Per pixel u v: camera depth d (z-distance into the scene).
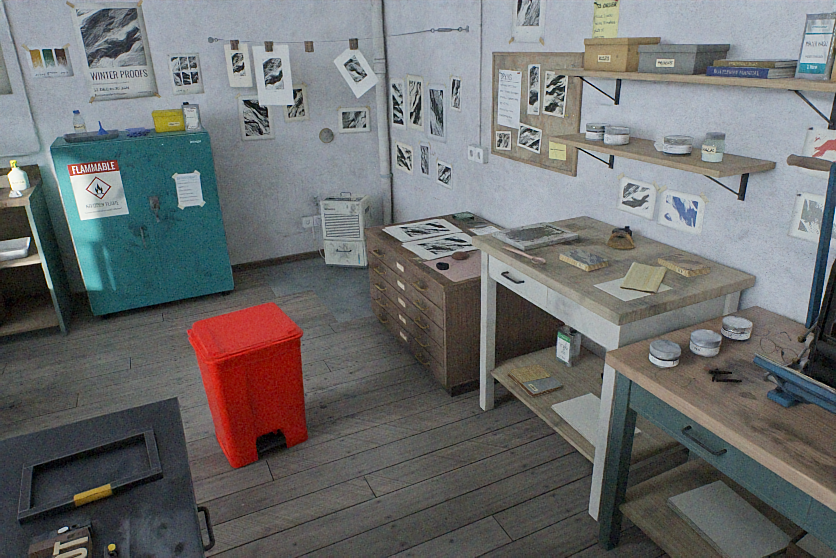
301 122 4.422
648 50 1.938
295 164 4.510
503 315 2.819
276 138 4.382
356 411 2.796
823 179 1.743
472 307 2.720
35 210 3.442
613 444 1.848
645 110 2.311
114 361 3.315
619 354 1.727
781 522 1.820
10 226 3.798
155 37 3.824
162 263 3.824
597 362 2.722
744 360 1.671
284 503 2.246
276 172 4.467
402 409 2.800
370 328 3.603
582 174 2.720
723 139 1.853
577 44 2.584
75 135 3.651
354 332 3.560
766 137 1.880
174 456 1.141
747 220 1.999
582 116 2.645
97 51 3.708
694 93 2.093
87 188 3.488
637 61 2.062
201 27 3.920
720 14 1.941
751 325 1.760
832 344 1.397
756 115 1.896
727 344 1.760
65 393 3.017
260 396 2.393
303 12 4.167
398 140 4.580
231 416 2.340
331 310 3.862
